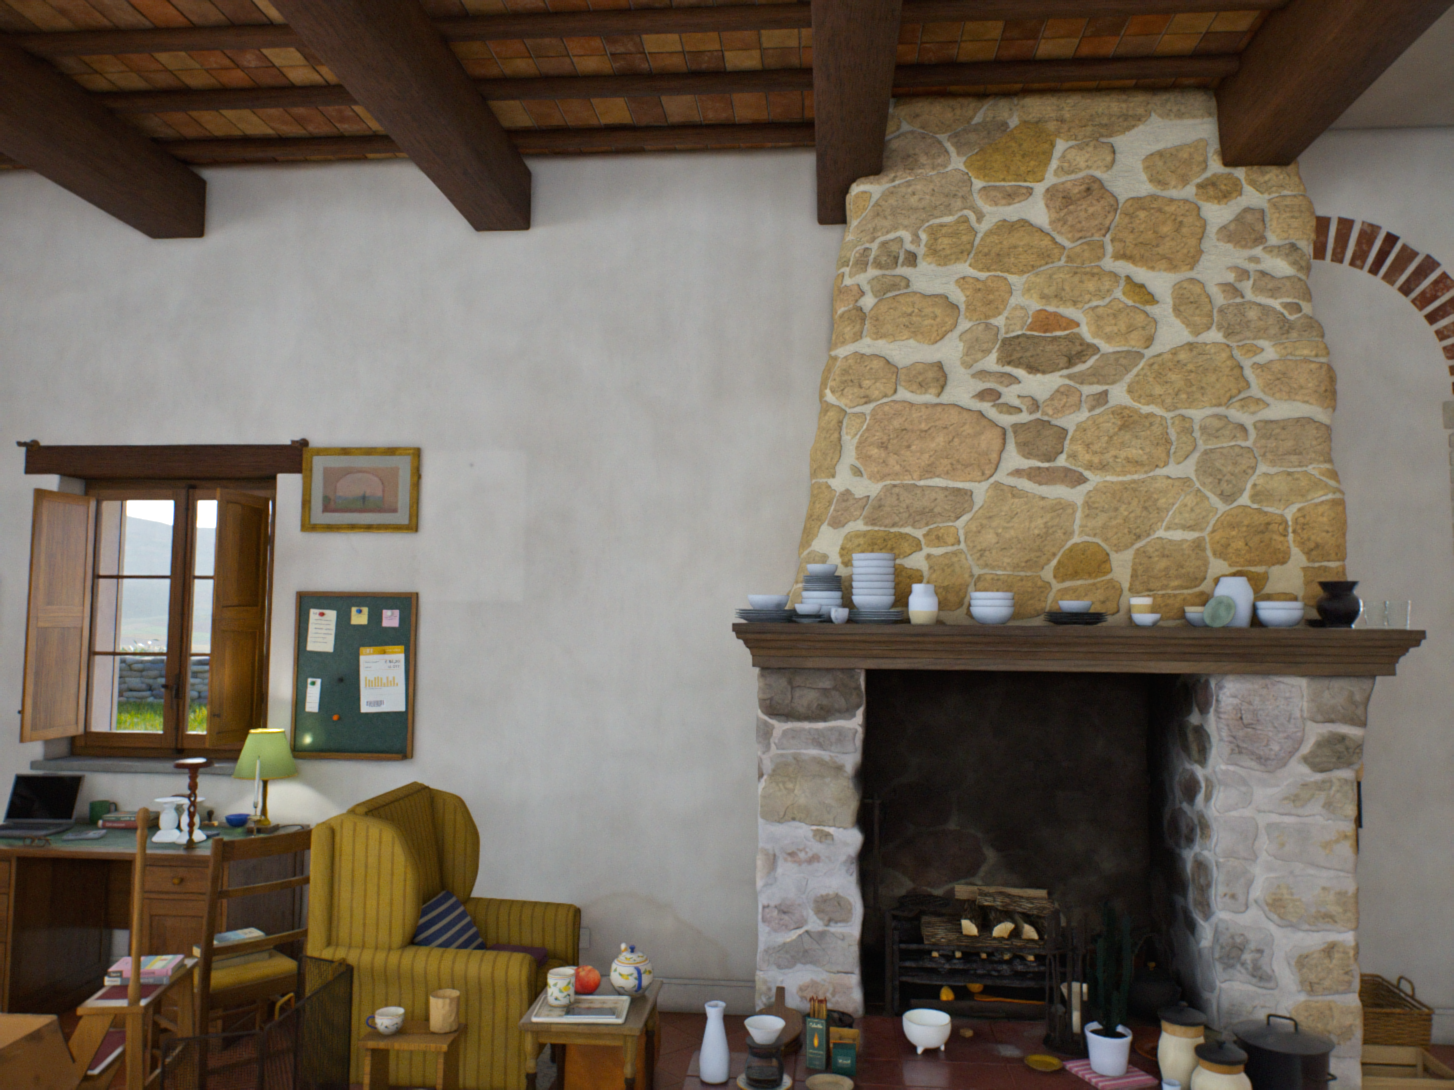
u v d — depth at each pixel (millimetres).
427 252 5267
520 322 5199
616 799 4990
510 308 5209
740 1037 4594
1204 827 3841
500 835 5025
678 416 5097
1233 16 4000
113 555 5767
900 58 4318
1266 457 4022
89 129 4545
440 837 4384
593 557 5083
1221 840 3746
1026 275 4338
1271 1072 3402
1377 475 4800
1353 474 4810
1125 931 3331
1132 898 4447
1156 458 4057
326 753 5049
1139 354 4199
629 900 4950
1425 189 4874
